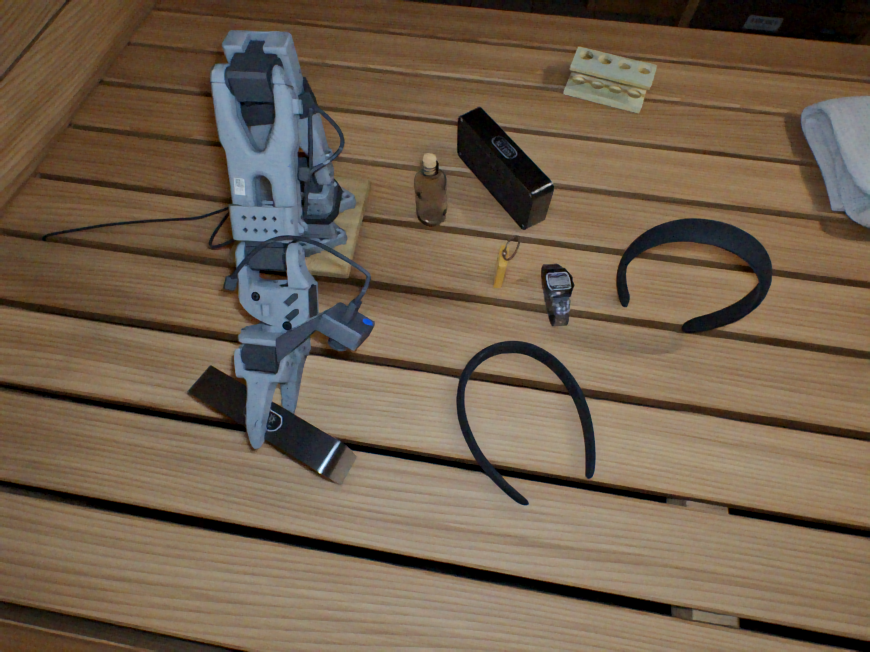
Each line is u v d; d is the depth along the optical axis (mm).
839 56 745
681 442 479
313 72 731
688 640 405
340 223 585
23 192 626
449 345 527
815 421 490
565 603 417
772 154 654
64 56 666
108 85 736
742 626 1164
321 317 362
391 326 538
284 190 374
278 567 430
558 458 472
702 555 434
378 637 406
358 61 742
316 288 423
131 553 435
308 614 414
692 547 437
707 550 436
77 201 619
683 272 569
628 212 609
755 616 413
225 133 359
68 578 427
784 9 1787
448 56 747
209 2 812
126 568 430
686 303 550
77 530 444
